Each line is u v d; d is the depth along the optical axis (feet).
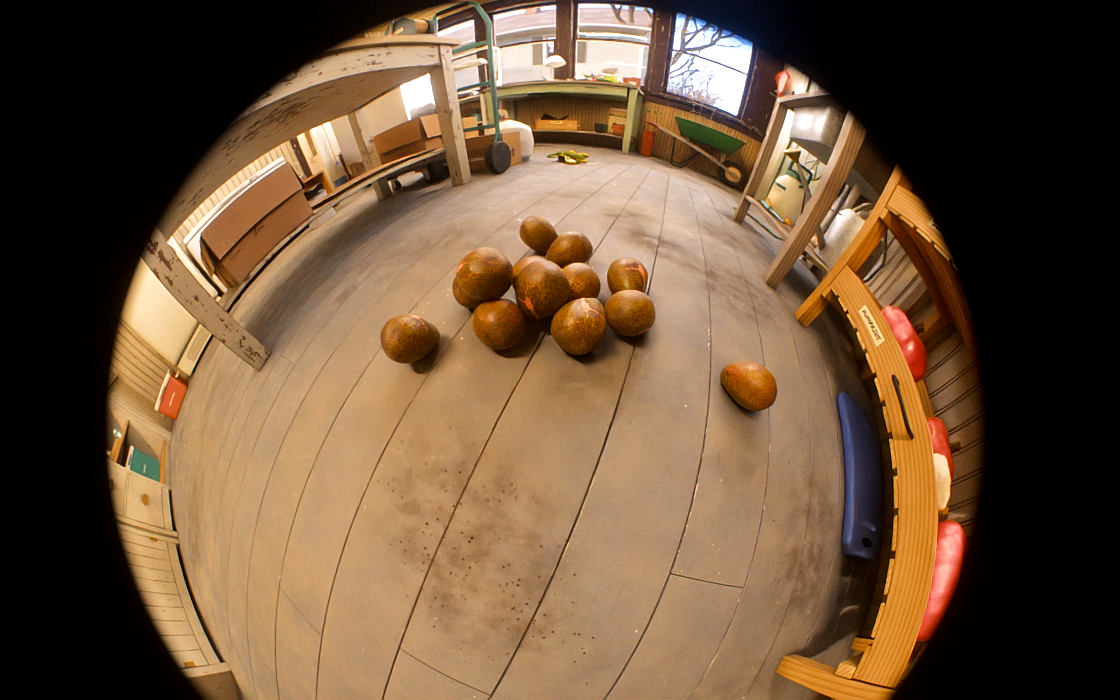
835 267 0.740
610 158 3.595
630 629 0.708
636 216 1.822
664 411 1.029
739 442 0.971
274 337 1.375
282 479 0.899
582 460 0.956
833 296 0.881
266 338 1.396
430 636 0.689
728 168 3.549
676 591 0.755
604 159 3.445
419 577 0.783
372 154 1.728
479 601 0.760
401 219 2.008
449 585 0.779
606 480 0.927
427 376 1.102
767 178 2.657
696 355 1.146
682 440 0.980
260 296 1.934
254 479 0.883
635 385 1.075
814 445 0.949
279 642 0.492
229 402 1.134
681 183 2.925
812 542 0.747
